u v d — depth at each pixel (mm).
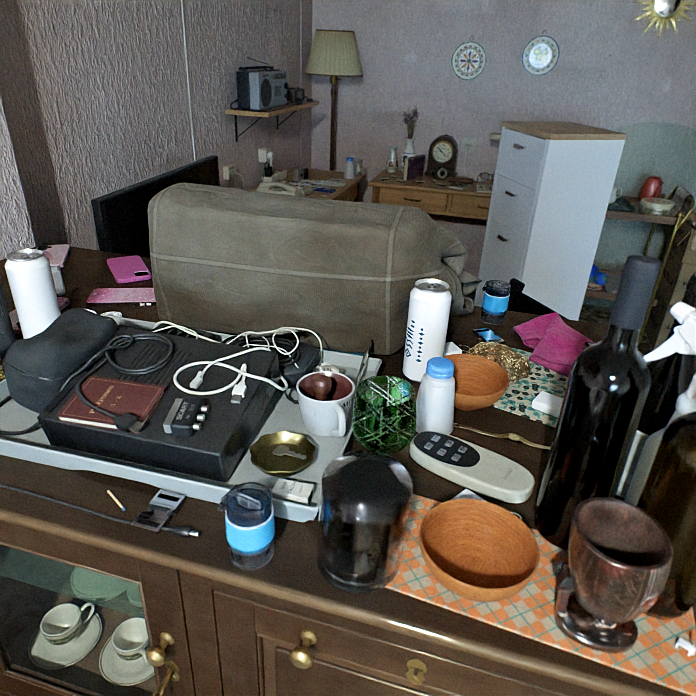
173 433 680
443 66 3275
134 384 743
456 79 3286
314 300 950
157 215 982
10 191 1383
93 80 1750
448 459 744
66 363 761
